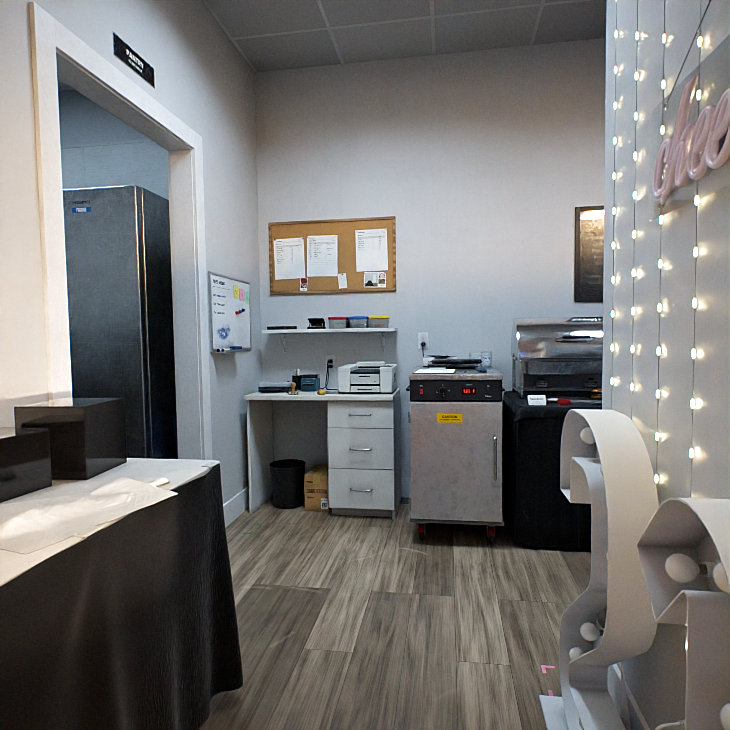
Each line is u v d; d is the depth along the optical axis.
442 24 3.103
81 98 3.847
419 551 2.718
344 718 1.536
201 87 2.851
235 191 3.301
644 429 1.319
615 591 1.087
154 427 3.154
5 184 1.582
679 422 1.119
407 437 3.614
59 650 0.918
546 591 2.276
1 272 1.566
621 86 1.478
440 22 3.083
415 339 3.566
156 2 2.413
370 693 1.642
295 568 2.540
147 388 3.083
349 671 1.752
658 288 1.227
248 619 2.085
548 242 3.394
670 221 1.159
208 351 2.876
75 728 0.974
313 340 3.678
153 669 1.218
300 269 3.652
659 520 0.850
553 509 2.693
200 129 2.837
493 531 2.748
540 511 2.705
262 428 3.533
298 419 3.730
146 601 1.190
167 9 2.507
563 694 1.538
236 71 3.327
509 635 1.947
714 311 0.970
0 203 1.564
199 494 1.444
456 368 3.088
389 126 3.509
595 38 3.275
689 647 0.725
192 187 2.744
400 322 3.575
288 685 1.686
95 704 1.019
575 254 3.358
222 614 1.569
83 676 0.994
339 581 2.398
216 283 2.997
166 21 2.498
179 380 2.817
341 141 3.566
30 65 1.679
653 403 1.260
